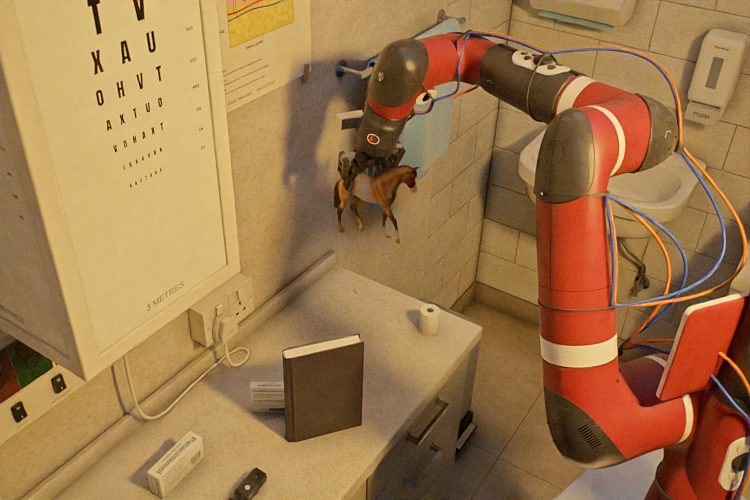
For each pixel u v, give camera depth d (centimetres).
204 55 85.1
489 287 300.2
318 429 147.4
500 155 268.7
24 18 65.2
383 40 180.5
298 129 163.1
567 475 237.9
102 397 139.0
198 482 138.7
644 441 107.2
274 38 145.5
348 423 149.6
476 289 304.2
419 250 243.4
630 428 105.7
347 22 165.1
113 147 78.5
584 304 101.0
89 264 81.1
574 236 99.3
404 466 170.6
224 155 93.5
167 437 146.9
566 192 98.5
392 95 128.2
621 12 210.1
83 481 137.8
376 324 176.6
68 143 73.5
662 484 118.5
